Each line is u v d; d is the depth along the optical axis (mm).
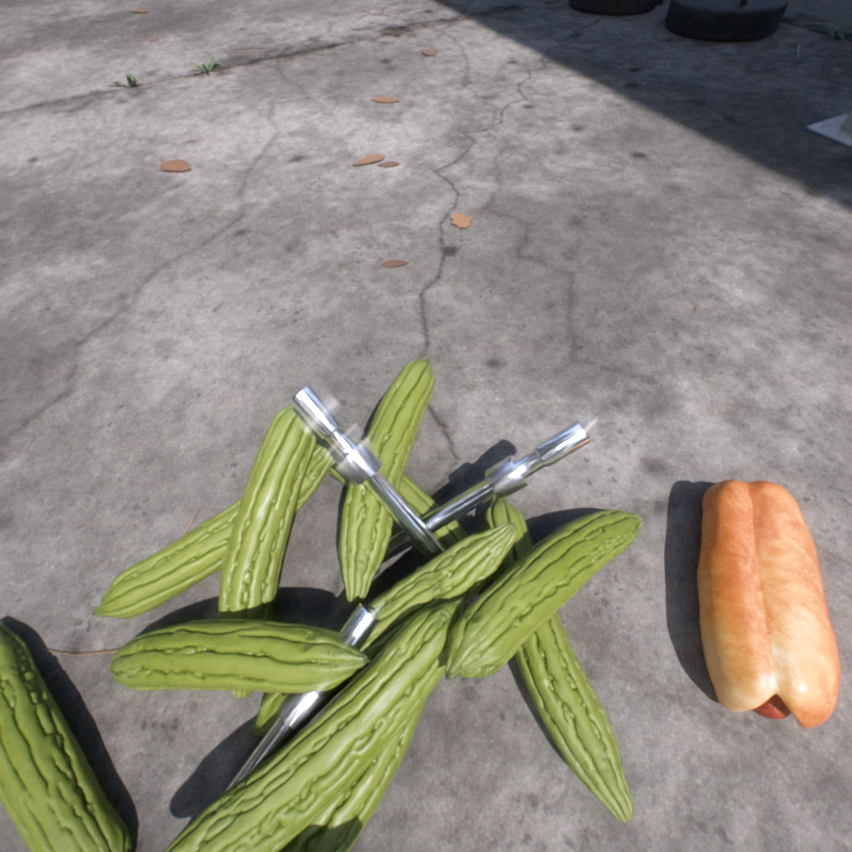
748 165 657
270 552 293
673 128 735
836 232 555
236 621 258
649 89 830
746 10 912
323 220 620
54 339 502
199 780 269
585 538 288
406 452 328
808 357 440
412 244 578
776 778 259
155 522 368
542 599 255
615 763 242
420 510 329
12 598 337
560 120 770
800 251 536
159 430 422
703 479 370
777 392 418
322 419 276
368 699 229
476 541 278
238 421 424
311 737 223
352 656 227
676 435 395
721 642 268
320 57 1008
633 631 306
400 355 465
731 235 560
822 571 324
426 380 357
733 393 419
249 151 752
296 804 211
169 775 271
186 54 1060
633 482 371
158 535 361
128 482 391
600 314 488
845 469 369
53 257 595
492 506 342
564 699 255
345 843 231
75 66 1043
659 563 332
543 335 473
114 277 564
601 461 383
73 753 259
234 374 460
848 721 273
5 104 923
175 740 281
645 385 429
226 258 577
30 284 563
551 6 1161
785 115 745
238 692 285
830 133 692
